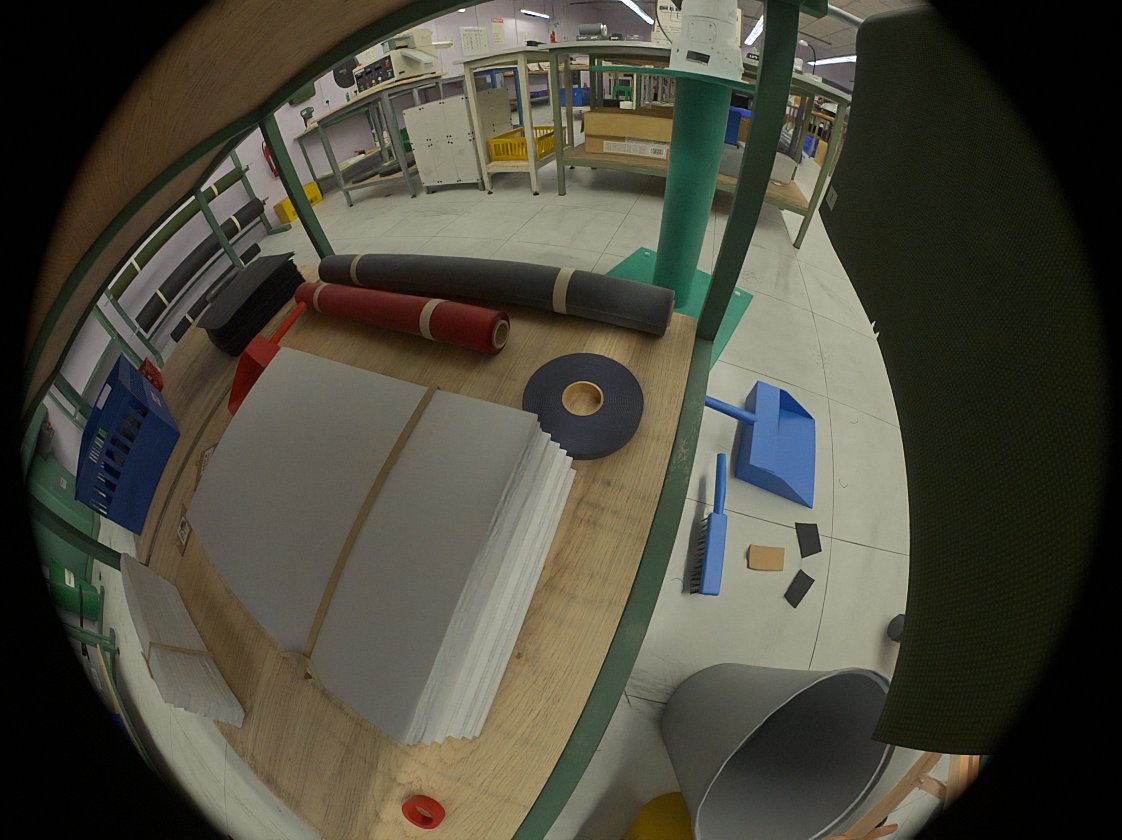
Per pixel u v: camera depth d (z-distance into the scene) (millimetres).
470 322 520
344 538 290
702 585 469
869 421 677
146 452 390
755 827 117
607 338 584
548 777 227
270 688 245
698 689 353
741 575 524
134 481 336
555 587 368
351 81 1084
